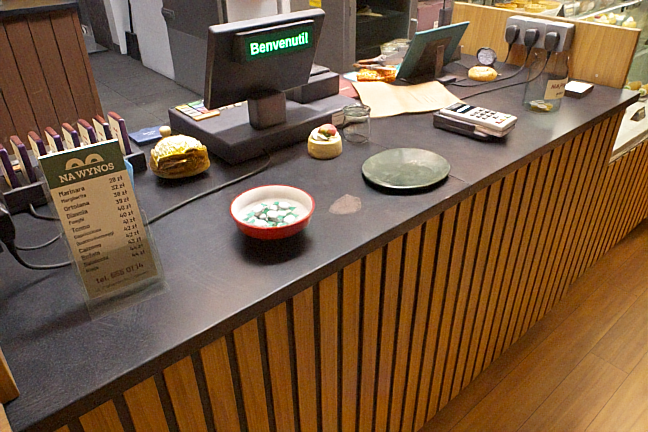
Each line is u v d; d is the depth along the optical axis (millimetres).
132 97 4256
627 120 1981
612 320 1968
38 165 998
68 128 971
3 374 566
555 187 1395
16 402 583
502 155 1130
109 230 705
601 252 2100
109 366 627
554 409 1628
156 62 4815
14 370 623
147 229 888
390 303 1037
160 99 4207
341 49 2920
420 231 1000
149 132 1226
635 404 1641
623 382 1716
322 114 1213
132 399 673
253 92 1122
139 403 684
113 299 733
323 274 806
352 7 2767
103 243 705
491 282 1381
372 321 1017
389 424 1294
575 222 1641
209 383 763
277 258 813
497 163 1096
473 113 1215
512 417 1605
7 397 580
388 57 1564
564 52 1591
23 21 2821
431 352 1282
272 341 825
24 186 931
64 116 3165
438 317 1224
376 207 945
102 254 708
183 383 726
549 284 1726
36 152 958
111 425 667
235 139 1091
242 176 1042
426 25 3344
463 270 1211
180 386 724
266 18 1015
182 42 4151
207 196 986
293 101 1292
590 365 1780
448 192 990
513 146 1170
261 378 846
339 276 889
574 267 1848
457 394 1549
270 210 884
